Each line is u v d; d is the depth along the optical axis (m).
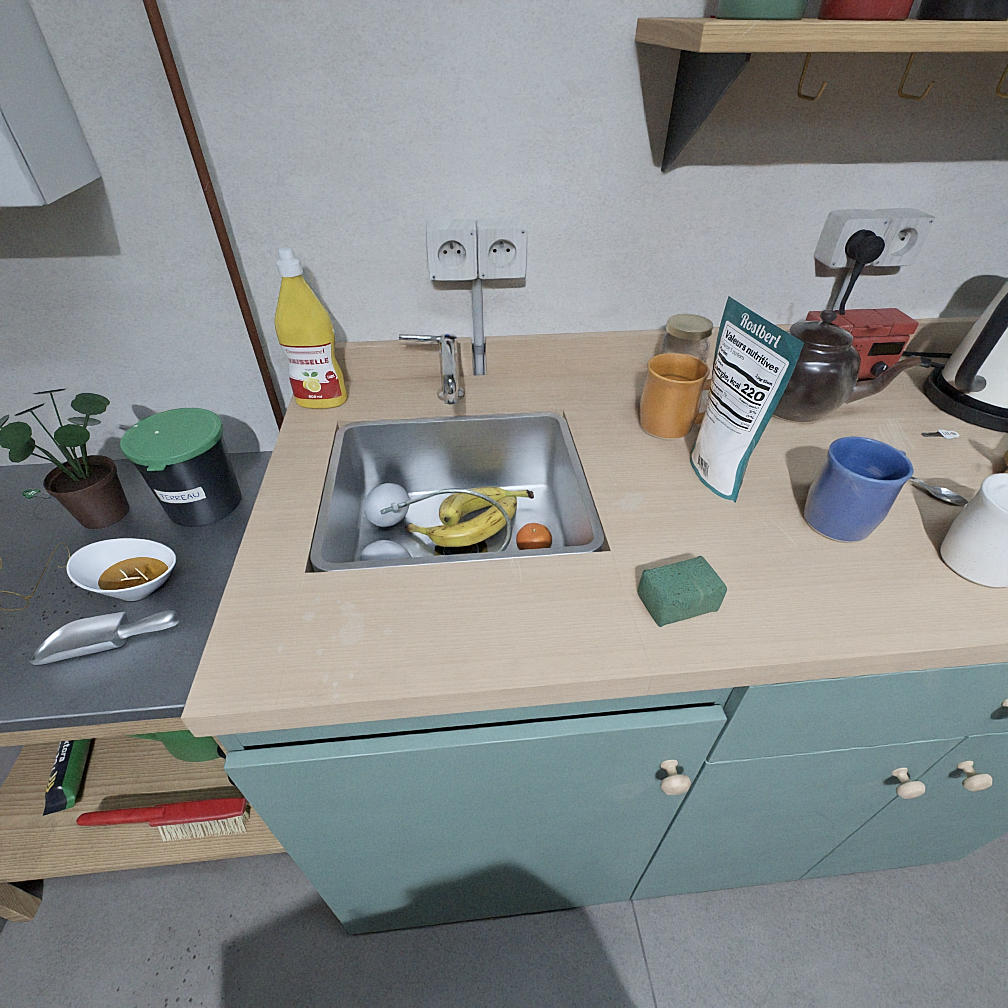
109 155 0.704
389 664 0.526
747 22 0.508
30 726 0.640
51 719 0.635
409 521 0.873
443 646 0.541
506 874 0.879
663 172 0.780
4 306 0.810
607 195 0.793
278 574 0.608
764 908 1.137
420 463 0.883
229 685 0.509
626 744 0.612
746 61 0.551
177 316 0.844
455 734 0.583
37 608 0.747
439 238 0.765
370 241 0.801
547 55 0.682
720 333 0.663
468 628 0.557
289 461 0.758
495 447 0.877
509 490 0.929
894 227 0.818
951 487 0.723
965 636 0.552
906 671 0.568
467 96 0.701
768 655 0.535
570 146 0.748
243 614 0.568
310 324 0.768
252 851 1.014
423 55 0.670
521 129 0.730
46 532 0.854
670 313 0.920
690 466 0.754
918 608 0.578
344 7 0.635
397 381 0.920
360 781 0.606
